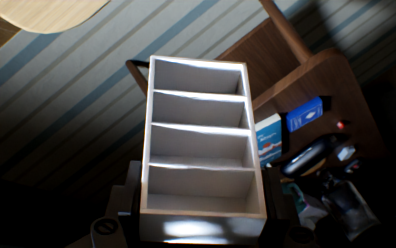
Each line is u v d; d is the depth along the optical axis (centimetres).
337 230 429.2
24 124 136.3
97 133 155.2
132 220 19.4
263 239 21.0
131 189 20.4
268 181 21.6
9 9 23.7
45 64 122.4
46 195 171.1
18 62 118.0
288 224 19.3
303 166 131.3
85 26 118.7
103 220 19.0
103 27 121.5
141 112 157.0
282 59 139.4
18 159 147.3
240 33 148.2
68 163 160.9
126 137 164.4
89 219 200.0
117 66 135.0
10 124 133.8
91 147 159.7
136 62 137.2
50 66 123.7
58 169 161.0
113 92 142.9
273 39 129.7
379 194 394.8
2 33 110.0
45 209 178.2
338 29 171.5
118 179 184.0
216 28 141.3
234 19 141.8
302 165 131.2
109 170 176.0
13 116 131.8
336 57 102.3
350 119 132.4
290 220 20.4
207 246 298.2
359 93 121.8
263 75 141.5
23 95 127.4
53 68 124.7
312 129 126.1
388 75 222.1
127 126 159.6
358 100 124.9
